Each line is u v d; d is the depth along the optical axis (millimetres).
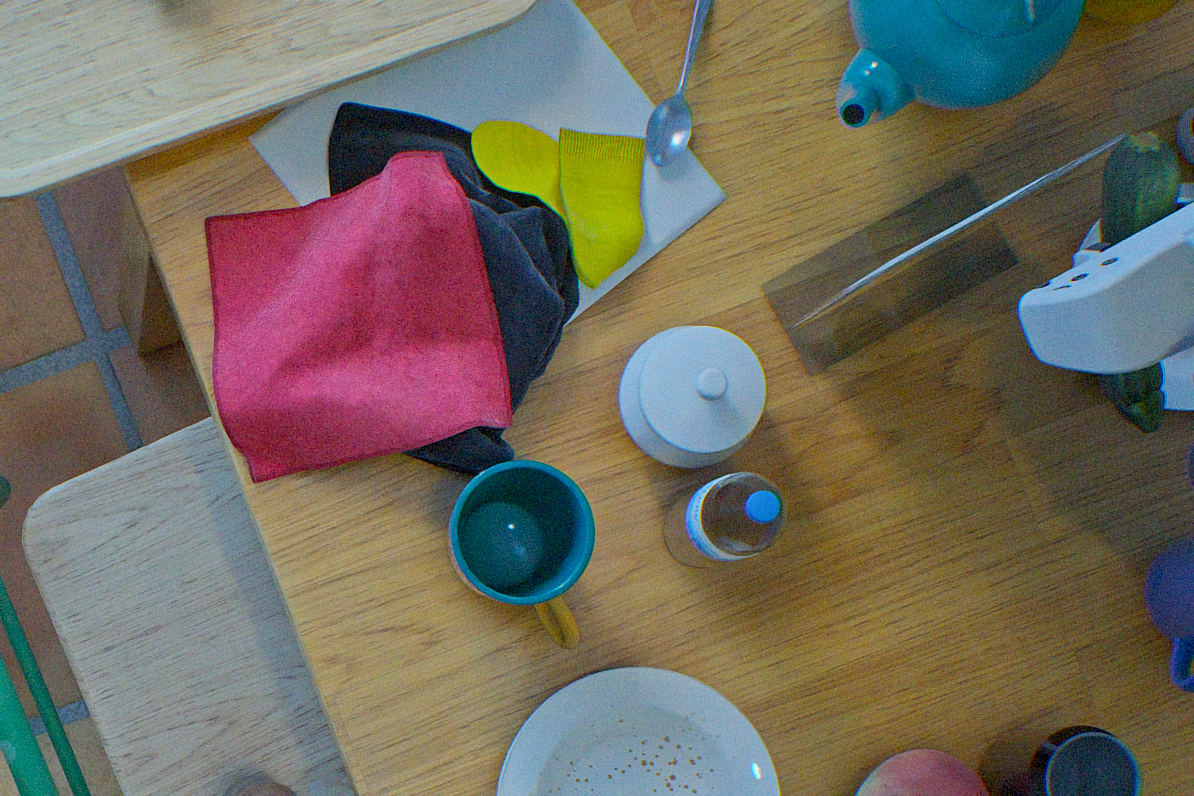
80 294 2463
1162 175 1432
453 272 1666
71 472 2455
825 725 1705
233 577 1995
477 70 1721
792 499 1711
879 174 1719
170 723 1991
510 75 1721
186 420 2457
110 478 1998
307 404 1677
